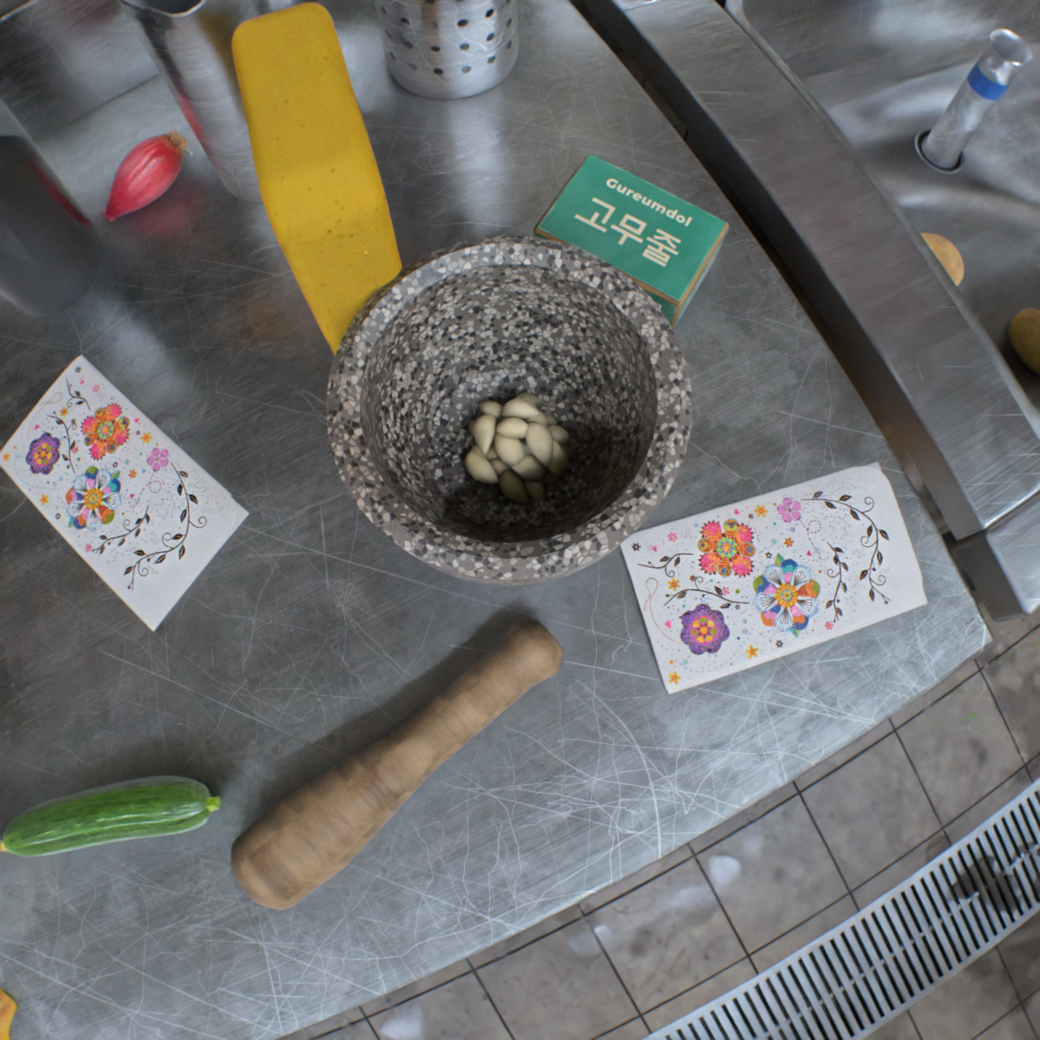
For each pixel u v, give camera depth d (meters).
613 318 0.392
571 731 0.449
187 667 0.455
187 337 0.499
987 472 0.480
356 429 0.366
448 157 0.527
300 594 0.465
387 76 0.544
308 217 0.316
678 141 0.530
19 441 0.481
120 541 0.466
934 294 0.507
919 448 0.505
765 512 0.470
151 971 0.416
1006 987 1.167
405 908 0.427
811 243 0.514
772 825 1.240
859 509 0.470
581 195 0.474
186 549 0.465
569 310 0.414
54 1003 0.409
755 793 0.441
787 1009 1.172
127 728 0.447
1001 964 1.177
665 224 0.470
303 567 0.468
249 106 0.320
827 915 1.206
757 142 0.531
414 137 0.531
